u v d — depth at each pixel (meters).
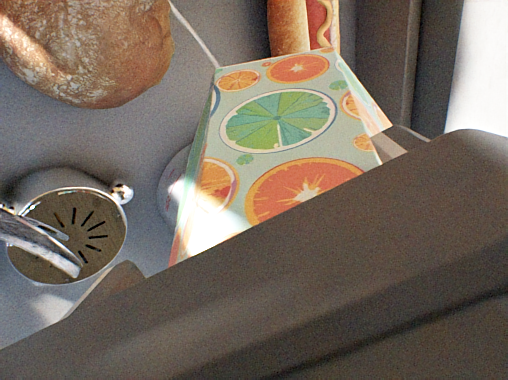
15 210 0.265
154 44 0.247
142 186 0.347
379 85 0.408
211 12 0.315
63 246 0.272
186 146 0.354
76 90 0.241
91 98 0.249
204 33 0.319
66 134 0.295
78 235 0.287
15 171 0.288
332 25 0.329
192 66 0.326
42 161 0.295
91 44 0.221
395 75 0.387
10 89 0.265
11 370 0.056
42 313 0.348
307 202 0.053
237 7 0.325
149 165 0.342
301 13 0.308
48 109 0.282
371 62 0.404
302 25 0.312
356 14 0.394
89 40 0.220
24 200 0.266
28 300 0.336
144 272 0.389
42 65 0.225
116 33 0.224
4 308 0.327
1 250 0.306
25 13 0.211
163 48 0.258
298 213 0.051
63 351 0.052
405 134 0.096
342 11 0.384
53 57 0.219
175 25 0.305
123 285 0.118
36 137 0.285
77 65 0.226
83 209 0.281
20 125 0.277
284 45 0.325
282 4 0.308
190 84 0.331
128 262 0.128
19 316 0.337
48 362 0.052
